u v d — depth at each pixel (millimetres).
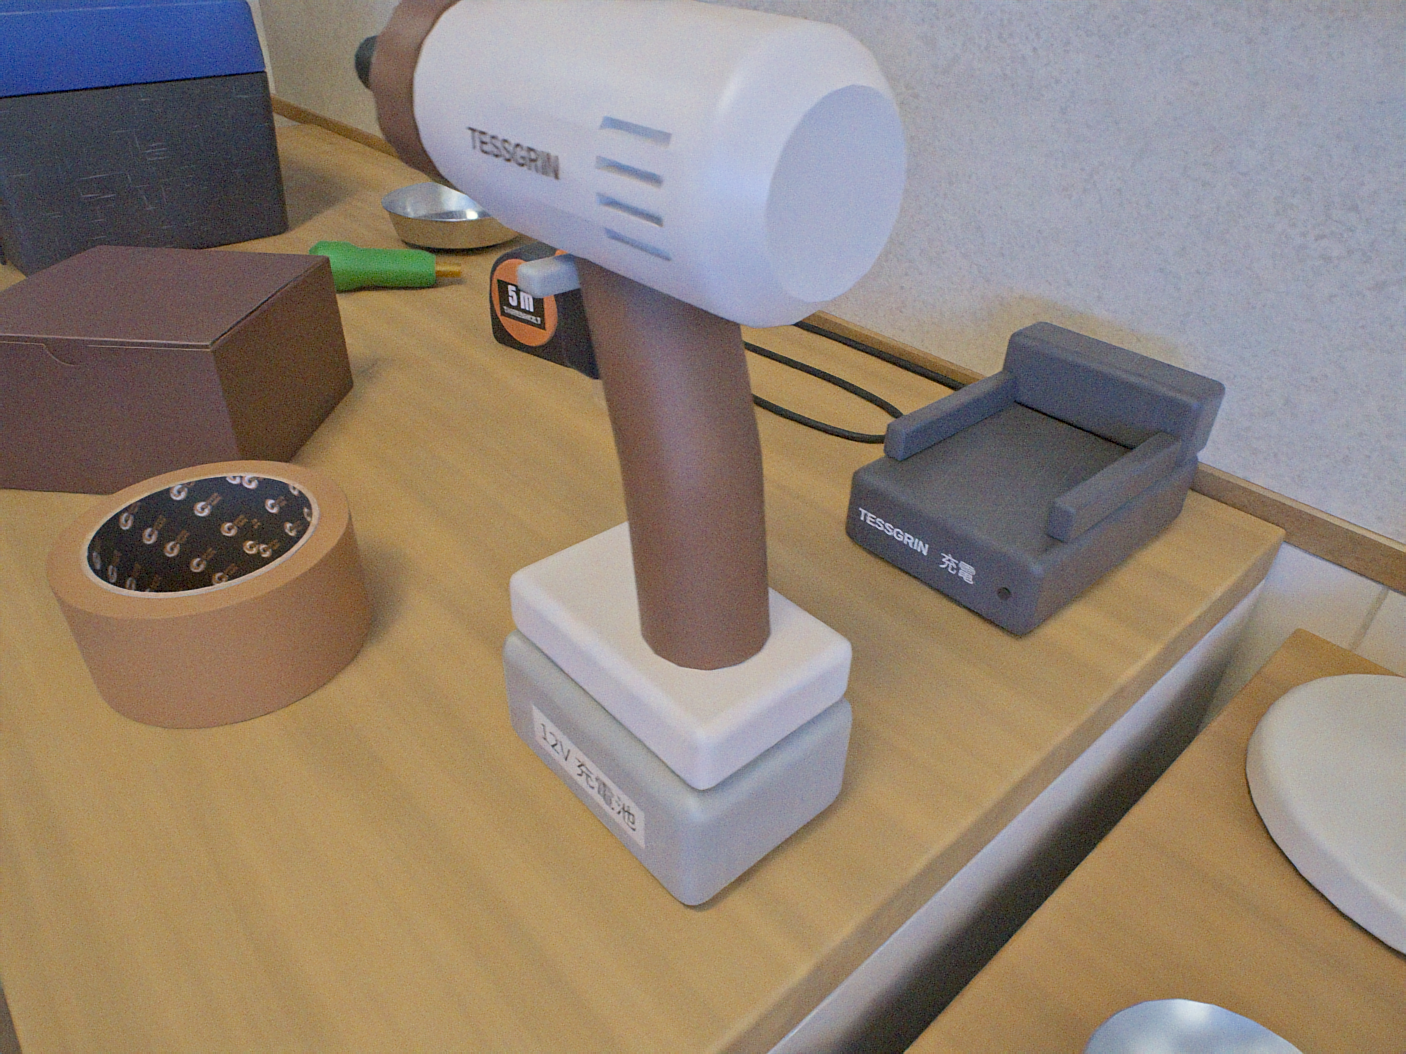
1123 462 386
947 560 385
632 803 266
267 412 449
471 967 257
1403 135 370
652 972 257
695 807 247
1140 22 427
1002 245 519
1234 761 393
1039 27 461
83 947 257
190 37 668
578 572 287
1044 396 449
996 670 362
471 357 587
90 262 481
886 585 405
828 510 453
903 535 398
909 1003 353
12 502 438
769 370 583
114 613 298
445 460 481
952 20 494
